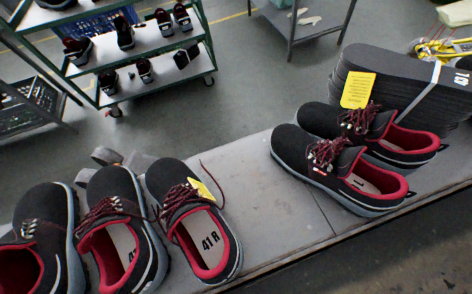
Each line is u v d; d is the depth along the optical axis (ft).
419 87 1.265
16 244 1.025
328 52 5.891
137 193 1.469
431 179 1.357
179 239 1.065
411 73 1.267
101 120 5.537
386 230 1.229
